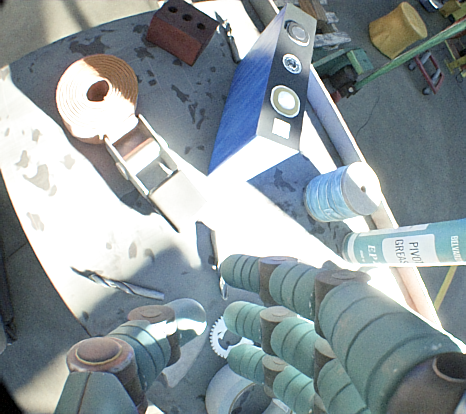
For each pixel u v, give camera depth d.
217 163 0.279
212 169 0.291
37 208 0.185
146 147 0.243
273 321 0.153
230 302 0.298
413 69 2.351
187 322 0.154
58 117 0.208
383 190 1.739
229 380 0.243
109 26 0.250
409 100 2.241
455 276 2.227
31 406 0.400
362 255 0.385
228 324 0.171
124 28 0.263
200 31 0.278
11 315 0.454
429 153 2.272
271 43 0.244
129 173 0.229
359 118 1.728
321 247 0.395
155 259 0.256
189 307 0.164
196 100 0.316
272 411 0.280
